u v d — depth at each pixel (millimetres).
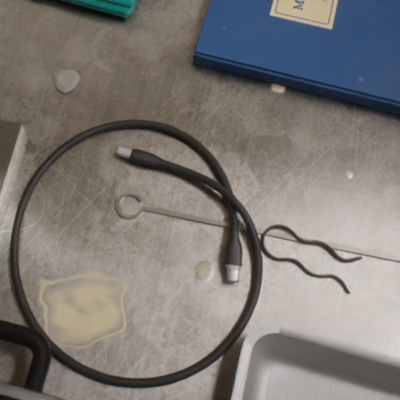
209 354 475
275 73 568
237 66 573
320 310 491
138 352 482
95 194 537
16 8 622
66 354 477
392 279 500
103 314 494
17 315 496
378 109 563
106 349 483
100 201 534
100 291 502
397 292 496
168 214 526
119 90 580
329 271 504
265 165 544
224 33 584
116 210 531
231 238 507
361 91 555
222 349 475
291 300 495
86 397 469
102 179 543
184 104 572
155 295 500
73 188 540
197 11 615
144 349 483
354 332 484
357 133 555
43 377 446
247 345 458
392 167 541
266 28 585
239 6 597
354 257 505
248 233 519
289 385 468
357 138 553
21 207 527
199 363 472
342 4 595
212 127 561
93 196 536
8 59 597
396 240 513
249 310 487
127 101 575
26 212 532
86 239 521
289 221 523
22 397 431
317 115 564
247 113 566
